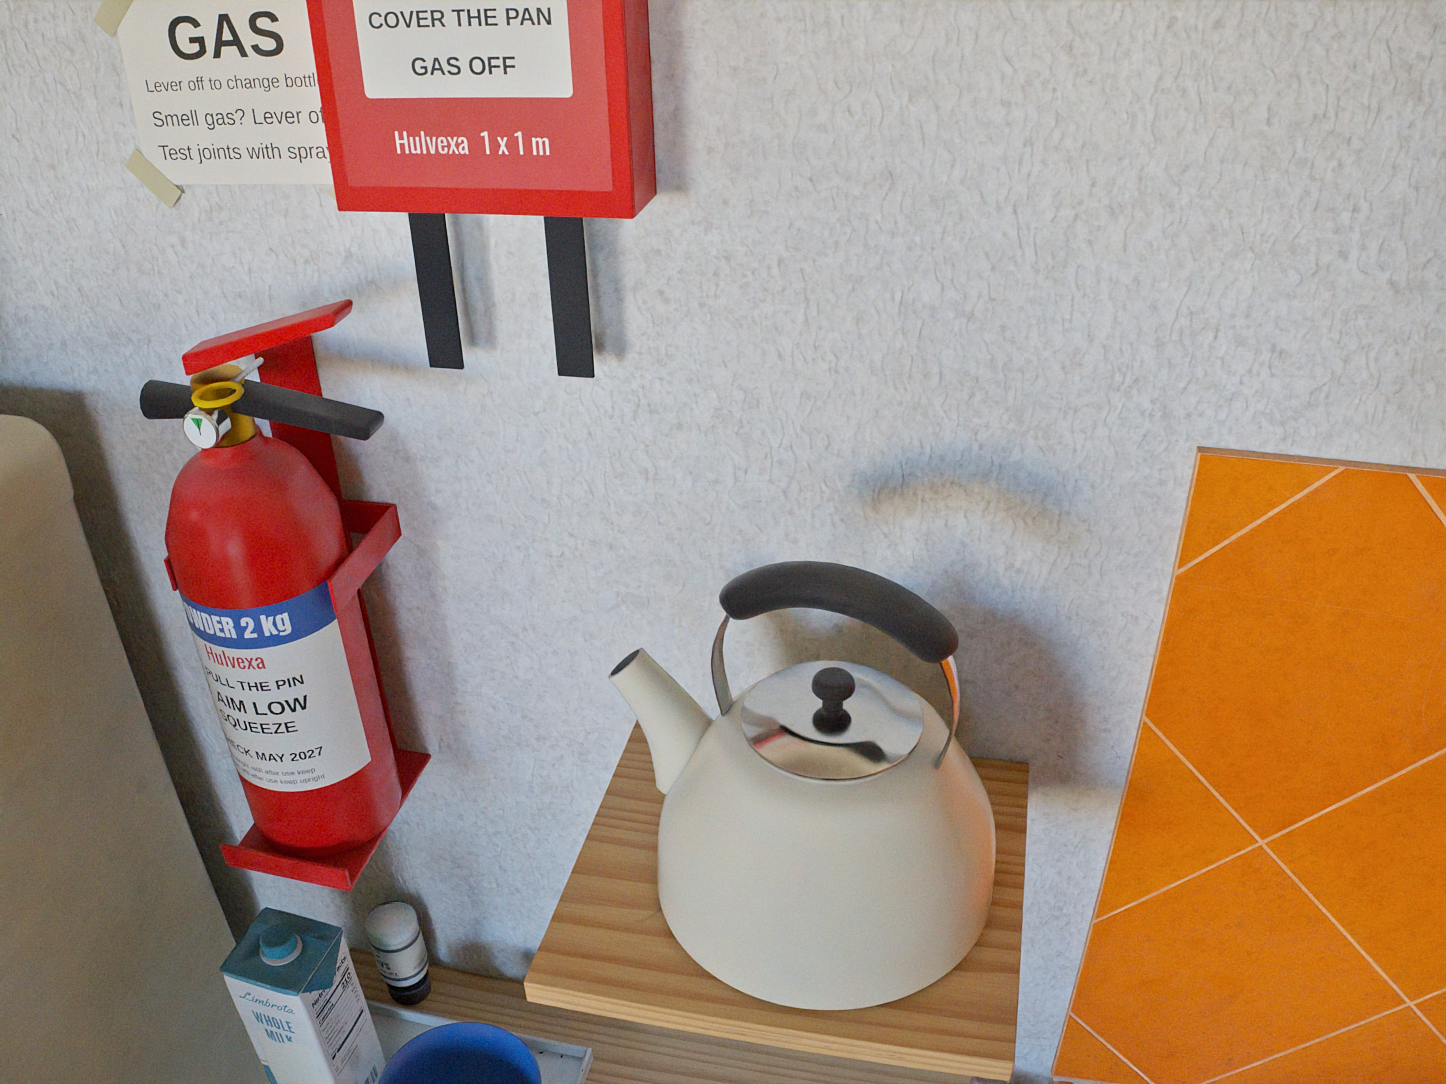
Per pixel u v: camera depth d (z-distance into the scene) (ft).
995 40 1.895
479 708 2.946
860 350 2.237
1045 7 1.850
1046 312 2.117
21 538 2.489
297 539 2.364
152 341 2.593
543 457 2.519
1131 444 2.209
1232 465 2.148
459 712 2.970
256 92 2.219
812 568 2.009
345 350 2.491
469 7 1.907
